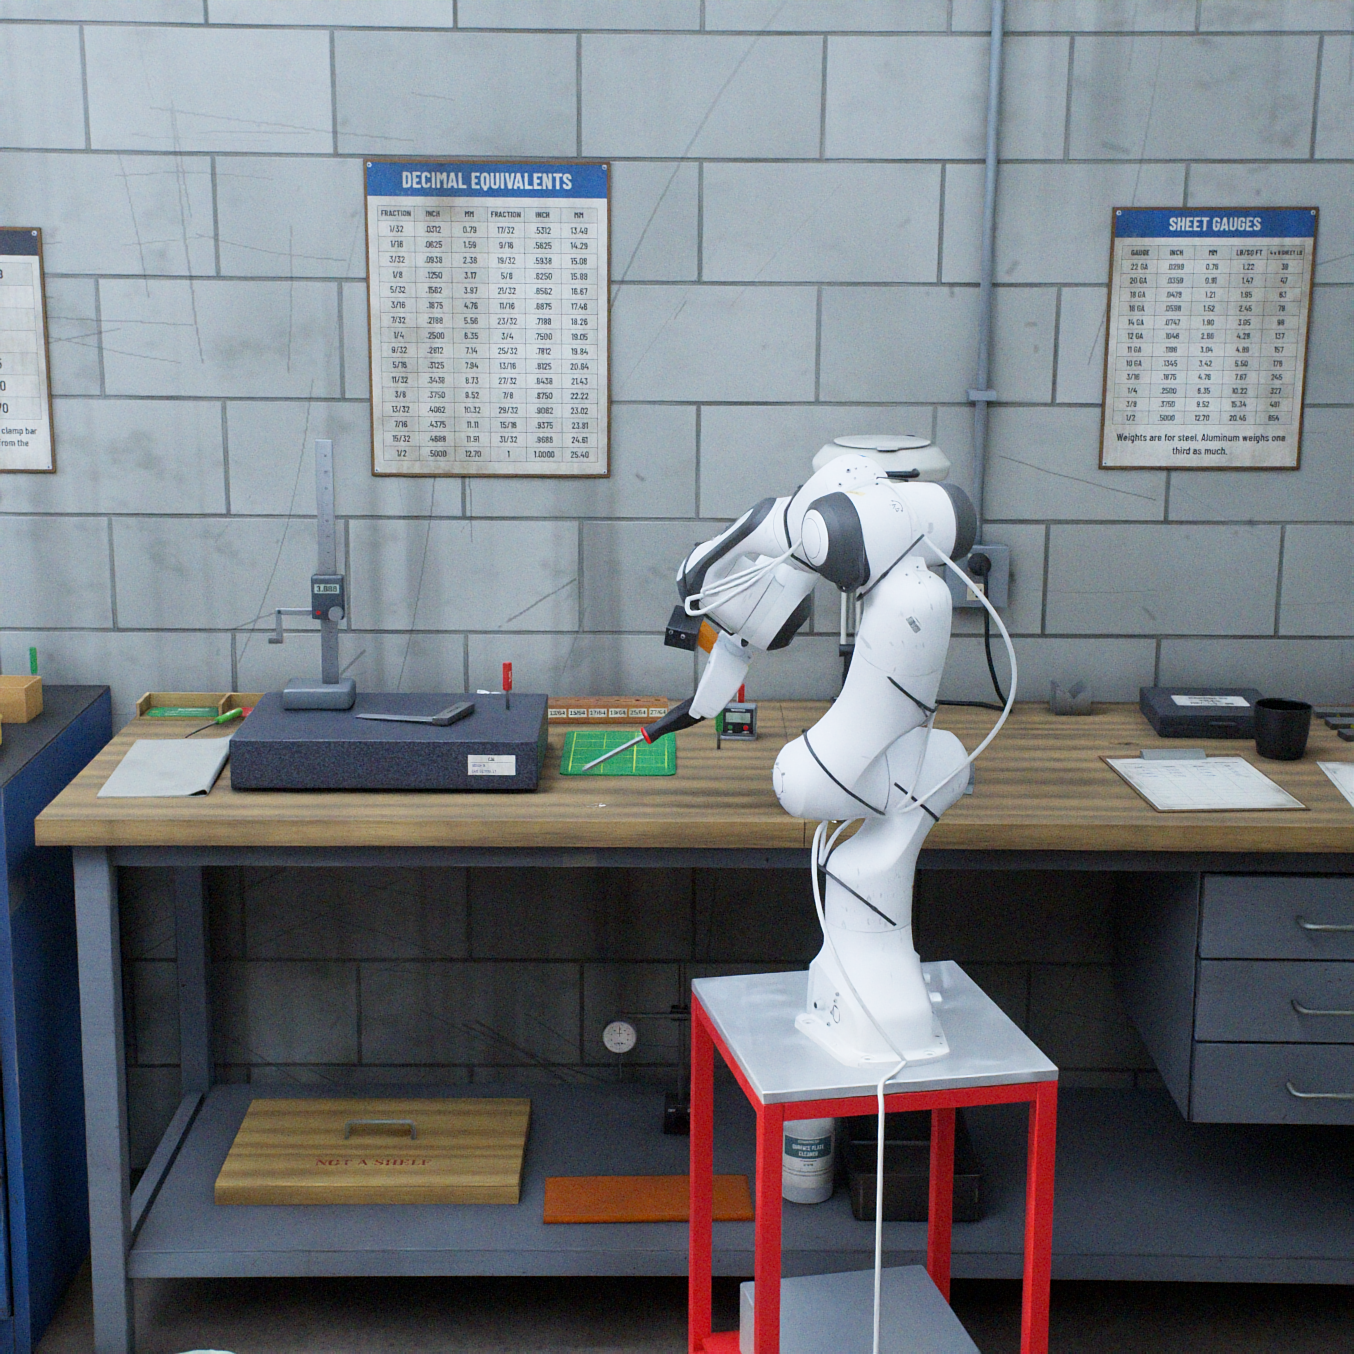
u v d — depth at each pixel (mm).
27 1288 3474
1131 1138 3824
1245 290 3784
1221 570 3897
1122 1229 3501
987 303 3758
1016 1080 2739
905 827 2792
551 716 3743
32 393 3807
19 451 3828
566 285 3773
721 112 3718
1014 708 3885
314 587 3468
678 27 3688
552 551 3880
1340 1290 3738
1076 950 4051
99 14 3678
